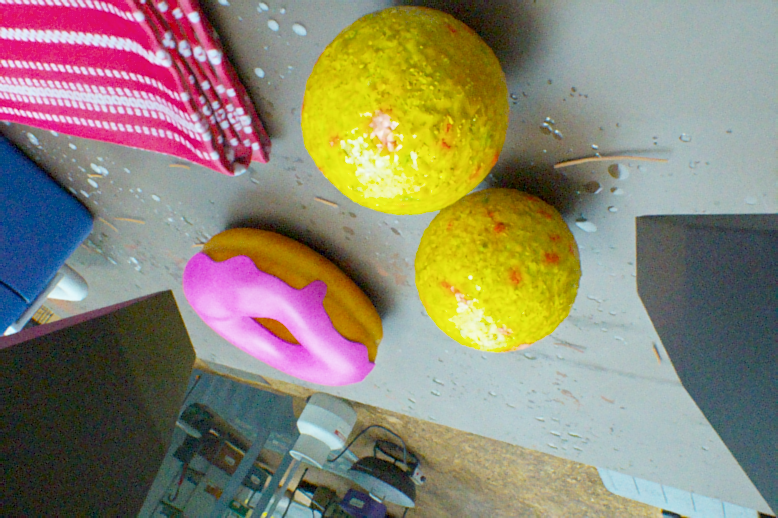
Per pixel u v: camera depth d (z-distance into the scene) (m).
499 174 0.204
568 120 0.174
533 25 0.155
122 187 0.345
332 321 0.288
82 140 0.320
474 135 0.144
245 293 0.285
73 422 0.060
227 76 0.212
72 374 0.061
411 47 0.139
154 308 0.077
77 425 0.061
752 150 0.156
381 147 0.142
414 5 0.166
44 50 0.244
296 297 0.281
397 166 0.143
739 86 0.145
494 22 0.160
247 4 0.193
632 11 0.142
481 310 0.180
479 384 0.346
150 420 0.072
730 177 0.166
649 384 0.267
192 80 0.206
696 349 0.063
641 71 0.152
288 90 0.217
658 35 0.143
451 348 0.325
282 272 0.282
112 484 0.065
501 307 0.179
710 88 0.148
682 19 0.138
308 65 0.202
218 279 0.291
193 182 0.303
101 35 0.217
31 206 0.367
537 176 0.197
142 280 0.465
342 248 0.290
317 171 0.249
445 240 0.186
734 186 0.167
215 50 0.204
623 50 0.150
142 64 0.217
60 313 0.696
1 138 0.356
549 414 0.337
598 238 0.207
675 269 0.065
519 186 0.204
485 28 0.162
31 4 0.223
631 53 0.150
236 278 0.284
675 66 0.148
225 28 0.206
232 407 4.753
